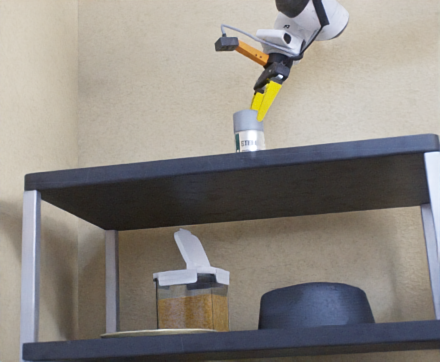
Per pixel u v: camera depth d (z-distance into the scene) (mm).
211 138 1938
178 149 1948
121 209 1642
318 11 1709
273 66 1750
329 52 1937
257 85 1817
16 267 1603
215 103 1963
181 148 1947
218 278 1626
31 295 1393
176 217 1743
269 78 1764
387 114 1861
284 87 1936
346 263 1782
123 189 1477
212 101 1966
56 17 1973
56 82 1923
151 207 1635
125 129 1995
